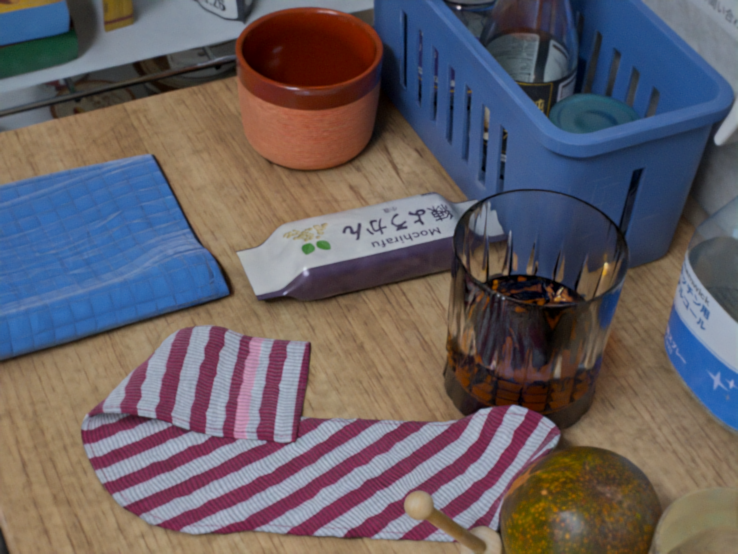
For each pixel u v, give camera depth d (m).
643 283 0.825
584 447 0.638
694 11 0.820
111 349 0.769
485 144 0.868
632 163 0.760
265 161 0.891
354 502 0.695
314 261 0.787
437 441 0.728
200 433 0.725
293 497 0.698
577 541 0.599
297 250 0.794
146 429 0.725
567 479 0.612
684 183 0.794
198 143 0.902
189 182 0.874
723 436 0.742
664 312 0.808
